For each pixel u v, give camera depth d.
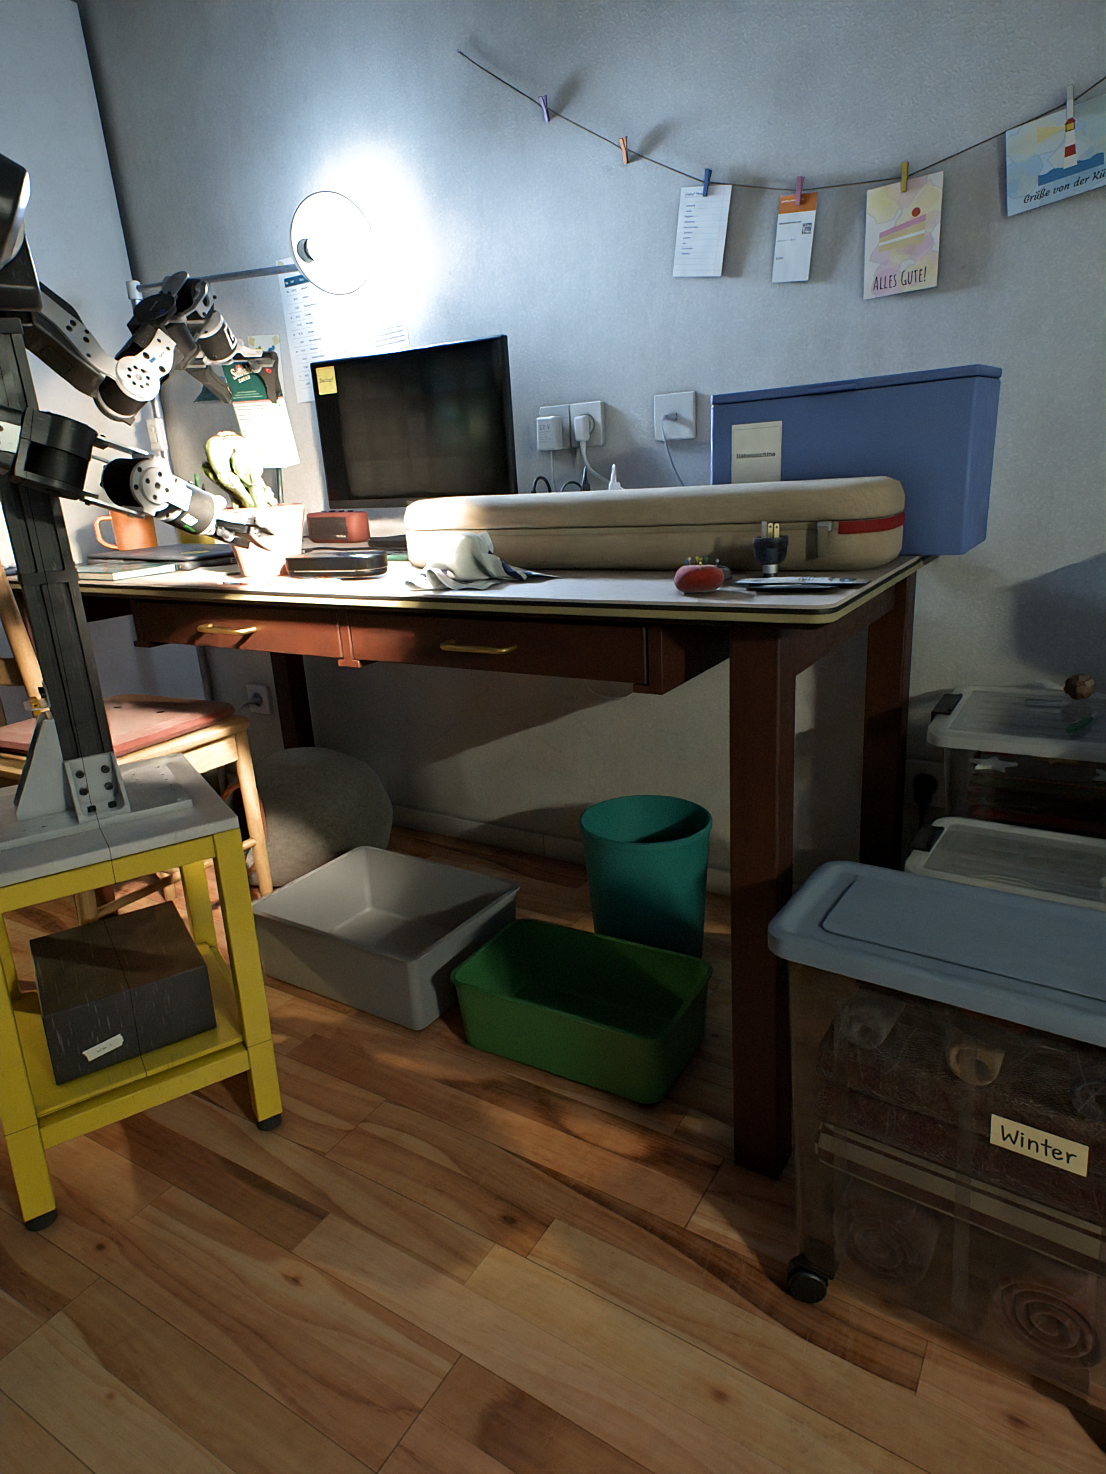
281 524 1.419
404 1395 0.954
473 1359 0.984
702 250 1.602
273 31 1.969
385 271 1.975
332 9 1.881
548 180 1.727
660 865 1.545
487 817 2.237
